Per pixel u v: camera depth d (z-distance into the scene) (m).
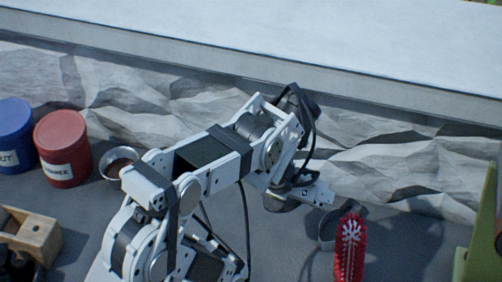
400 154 1.277
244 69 1.259
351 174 1.348
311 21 1.283
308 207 1.360
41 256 1.253
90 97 1.473
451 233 1.300
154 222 0.822
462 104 1.144
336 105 1.261
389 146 1.275
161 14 1.320
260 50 1.226
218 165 0.865
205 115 1.388
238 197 1.386
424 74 1.160
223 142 0.916
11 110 1.444
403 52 1.205
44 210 1.383
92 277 1.256
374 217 1.335
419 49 1.209
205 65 1.286
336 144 1.316
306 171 1.085
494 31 1.237
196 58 1.282
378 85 1.178
